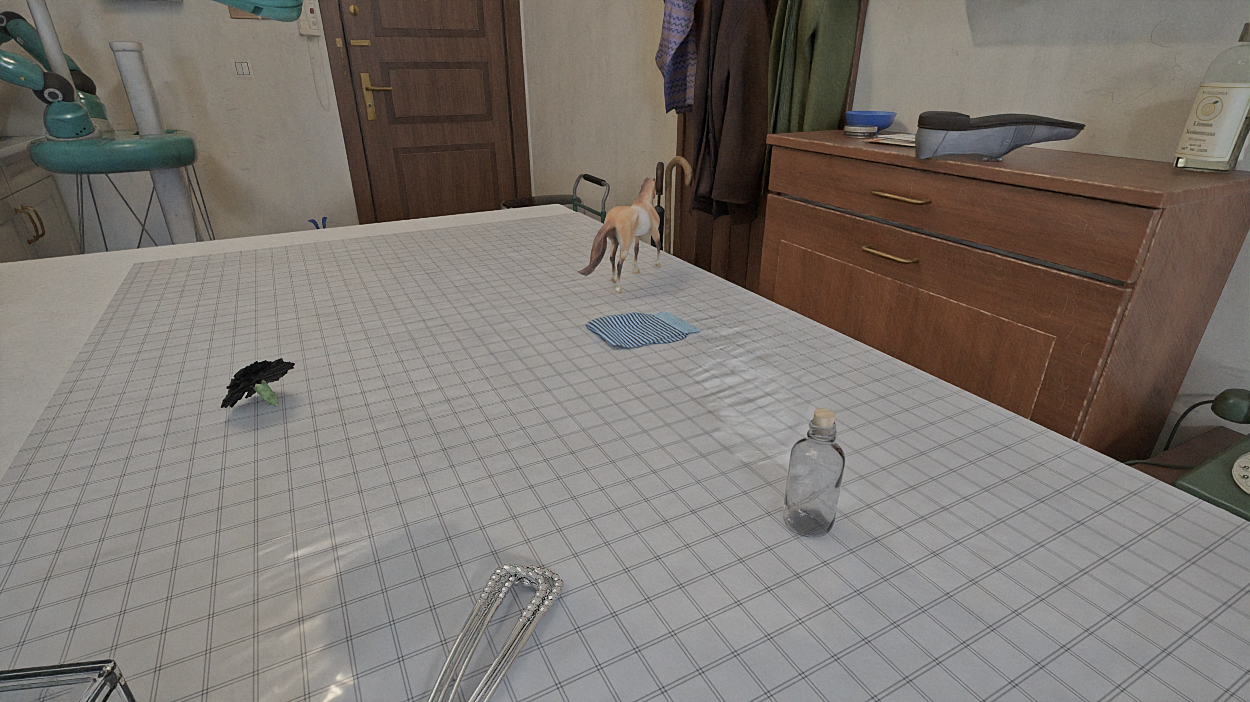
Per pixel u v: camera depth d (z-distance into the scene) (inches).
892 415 25.43
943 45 54.54
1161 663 14.93
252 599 16.80
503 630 15.86
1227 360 41.18
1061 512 19.94
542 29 135.21
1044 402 40.51
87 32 112.83
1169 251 35.39
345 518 19.78
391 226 55.22
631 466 22.27
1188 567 17.76
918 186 45.78
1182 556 18.15
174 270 43.55
